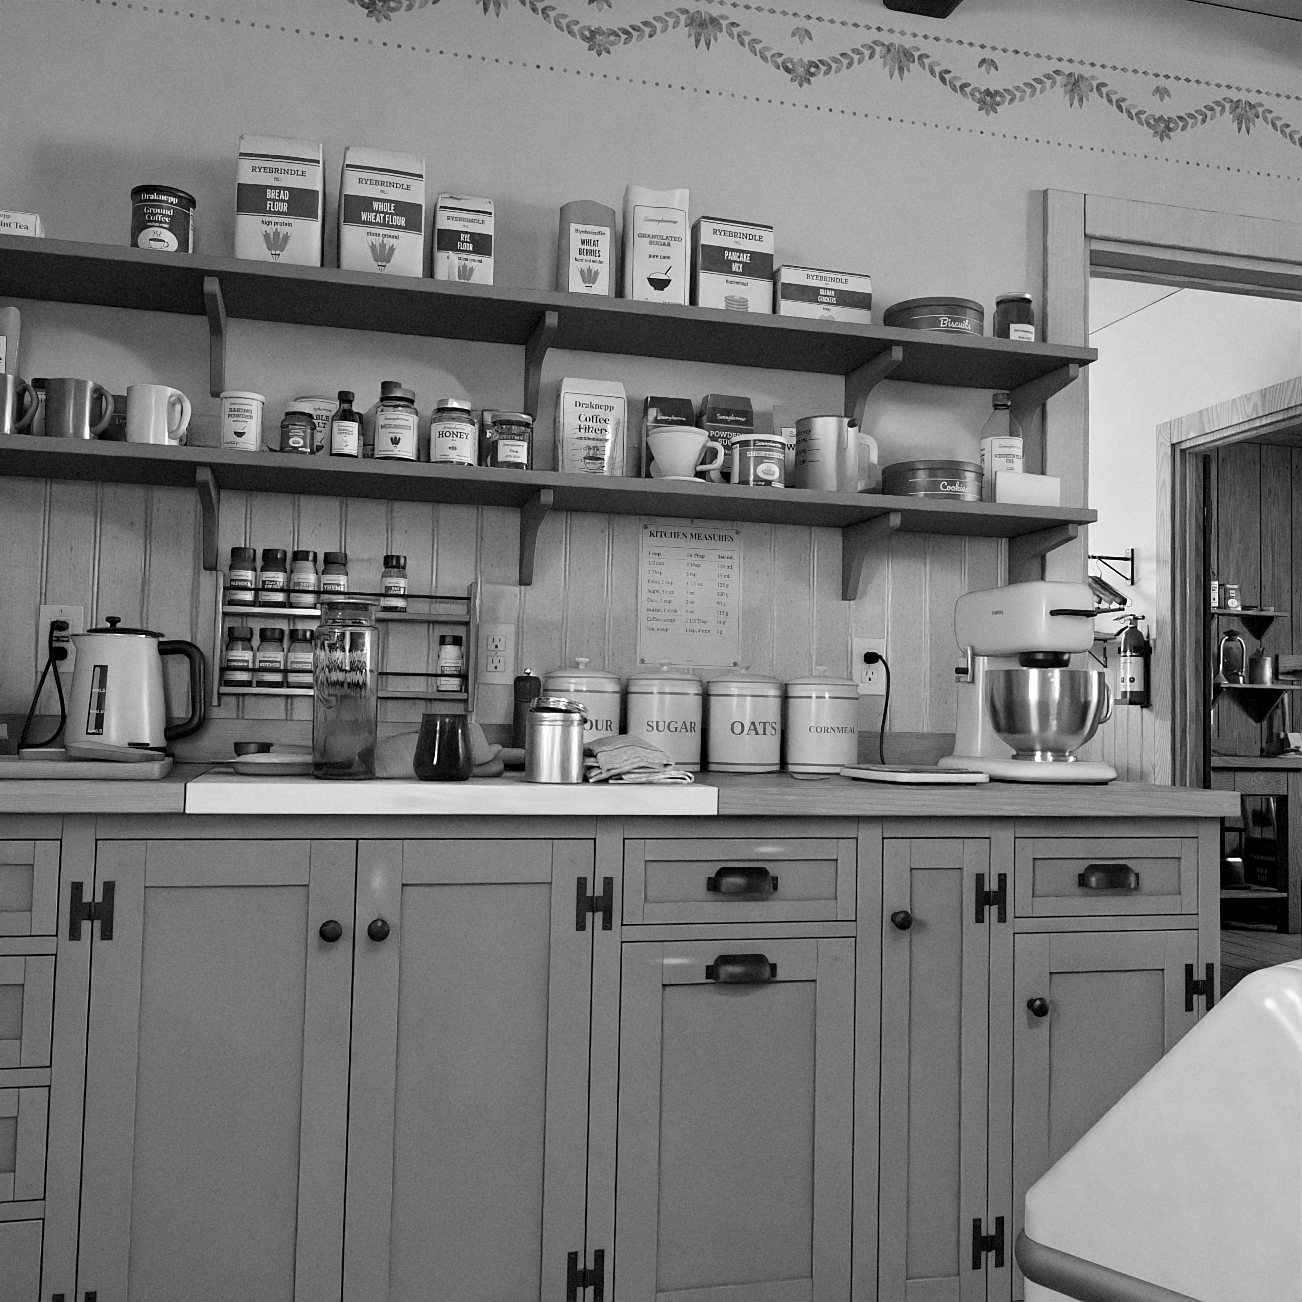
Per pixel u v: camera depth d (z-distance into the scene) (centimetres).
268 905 172.3
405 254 224.1
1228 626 714.1
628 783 189.4
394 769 187.3
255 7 235.8
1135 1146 90.2
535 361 237.0
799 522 253.4
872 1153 191.2
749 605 253.9
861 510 237.5
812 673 256.8
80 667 205.4
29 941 164.2
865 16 266.5
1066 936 200.9
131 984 167.0
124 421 216.1
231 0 234.8
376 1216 173.2
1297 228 288.4
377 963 174.8
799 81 262.1
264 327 233.5
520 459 220.7
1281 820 655.2
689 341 239.9
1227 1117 85.6
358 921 174.4
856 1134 190.7
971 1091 195.6
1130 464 501.0
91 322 226.2
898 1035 193.1
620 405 241.7
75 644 208.4
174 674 226.7
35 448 198.6
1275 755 644.9
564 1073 180.4
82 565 223.7
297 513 233.3
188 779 174.4
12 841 164.3
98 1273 164.4
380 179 223.3
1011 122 274.0
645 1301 181.7
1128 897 204.0
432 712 237.6
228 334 231.9
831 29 264.4
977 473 244.5
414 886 177.2
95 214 227.3
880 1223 191.0
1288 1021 83.2
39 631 221.1
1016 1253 96.8
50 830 165.5
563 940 181.2
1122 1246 90.5
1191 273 290.1
